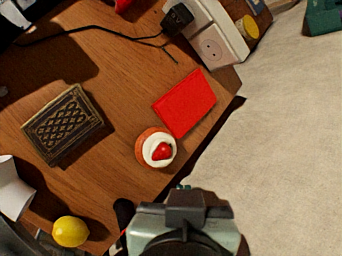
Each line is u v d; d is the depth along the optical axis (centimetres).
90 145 23.1
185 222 9.2
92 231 24.1
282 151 23.0
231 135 36.9
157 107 26.3
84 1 18.9
